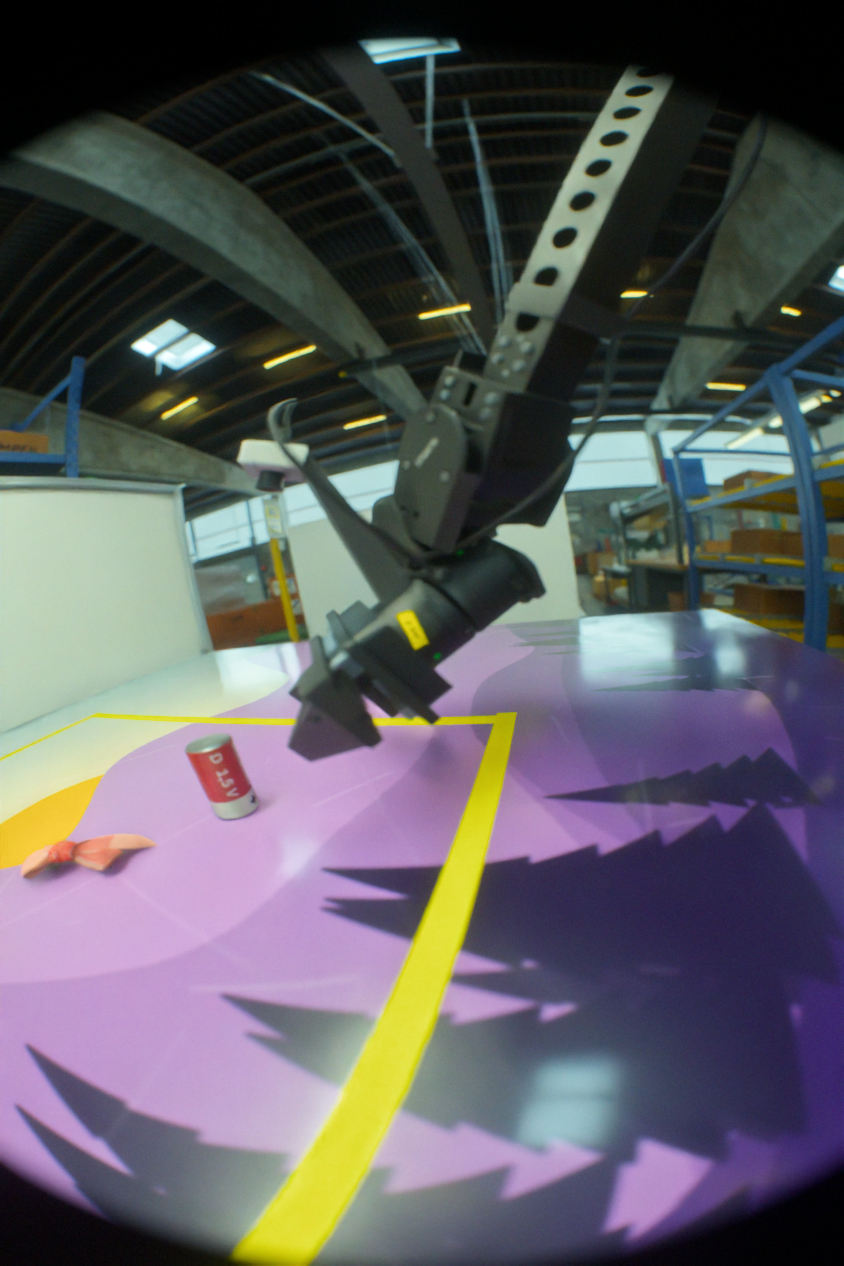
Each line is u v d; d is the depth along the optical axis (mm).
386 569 224
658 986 87
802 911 92
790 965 71
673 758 241
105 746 399
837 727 212
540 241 88
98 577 747
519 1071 65
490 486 179
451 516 184
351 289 5822
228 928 141
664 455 13098
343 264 4746
